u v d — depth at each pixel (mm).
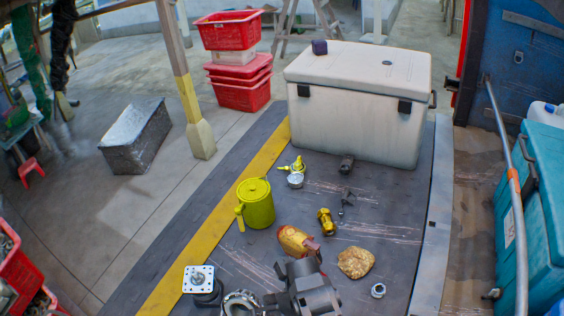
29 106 4572
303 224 1072
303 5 5000
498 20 1023
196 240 1045
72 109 3931
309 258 535
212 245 1024
